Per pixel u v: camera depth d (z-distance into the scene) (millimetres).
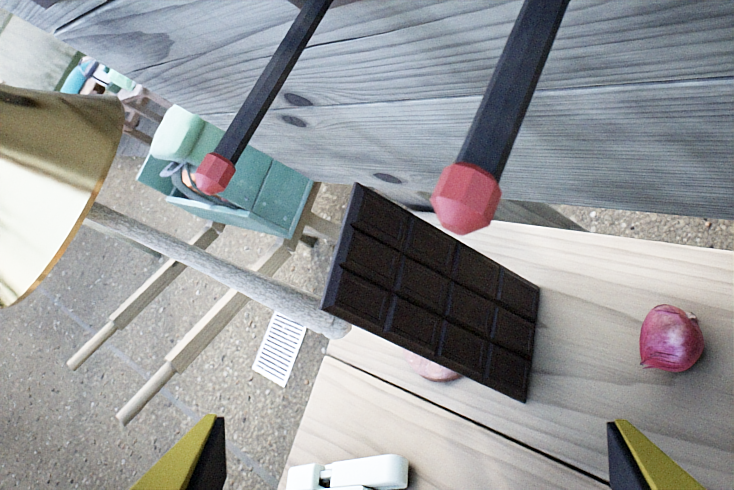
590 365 421
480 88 299
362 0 269
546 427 422
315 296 475
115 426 2664
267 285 452
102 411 2808
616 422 156
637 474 139
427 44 281
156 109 4403
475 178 113
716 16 194
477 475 439
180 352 1613
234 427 2116
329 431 555
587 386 416
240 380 2220
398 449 495
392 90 342
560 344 444
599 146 306
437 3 248
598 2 210
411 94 337
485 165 116
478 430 455
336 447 540
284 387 2039
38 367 3587
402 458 474
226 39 370
